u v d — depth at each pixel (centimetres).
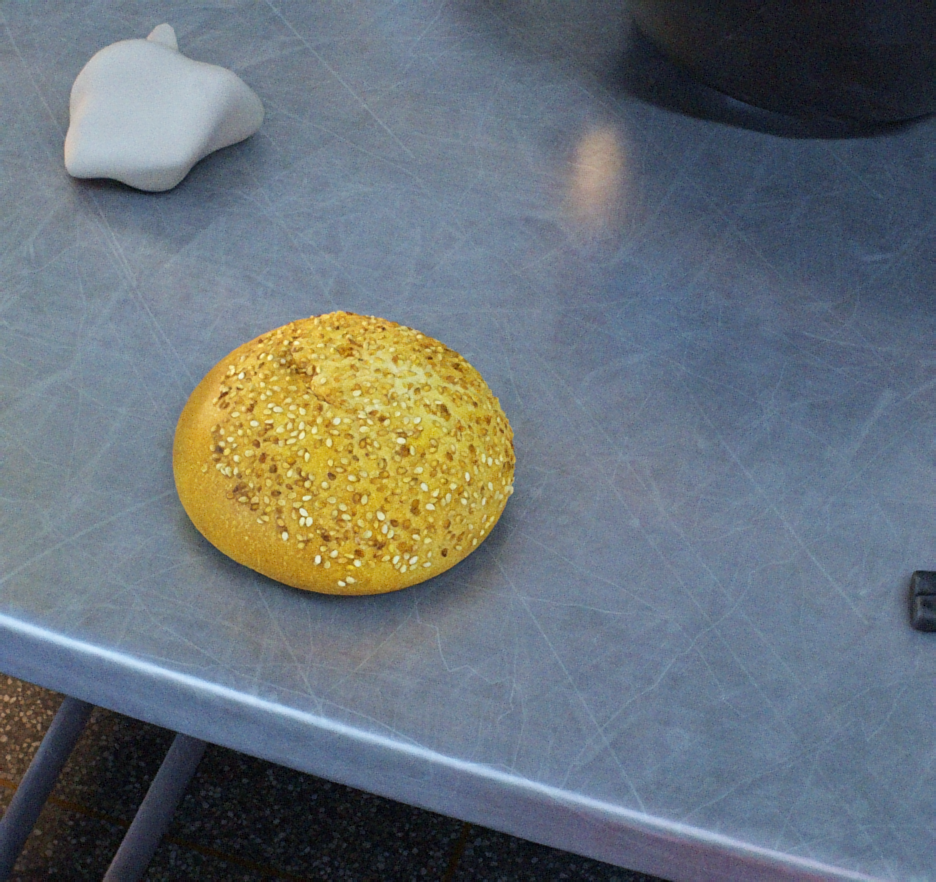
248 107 49.8
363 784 39.6
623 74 53.8
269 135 51.4
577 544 41.8
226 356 42.3
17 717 123.4
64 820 118.0
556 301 47.1
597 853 38.5
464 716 38.6
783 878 37.0
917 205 50.2
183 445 40.6
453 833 118.4
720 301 47.3
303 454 38.9
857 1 45.2
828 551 41.8
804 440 44.1
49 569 40.9
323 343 40.9
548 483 43.0
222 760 121.7
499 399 44.7
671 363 45.7
